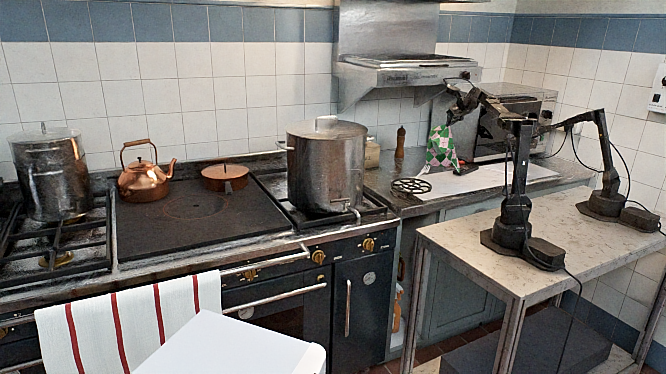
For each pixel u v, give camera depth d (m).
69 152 1.491
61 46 1.623
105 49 1.690
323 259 1.566
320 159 1.565
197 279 1.282
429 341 2.239
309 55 2.079
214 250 1.419
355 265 1.681
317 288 1.558
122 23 1.686
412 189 1.866
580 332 2.006
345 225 1.617
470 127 2.227
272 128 2.124
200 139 1.981
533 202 1.889
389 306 1.856
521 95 2.233
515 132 1.425
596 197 1.764
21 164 1.442
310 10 2.006
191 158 1.993
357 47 2.103
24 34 1.561
